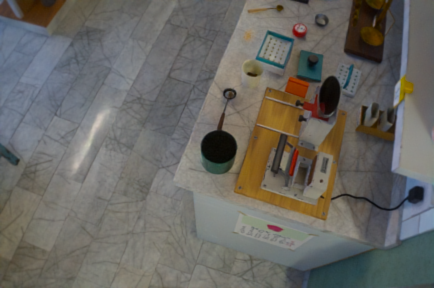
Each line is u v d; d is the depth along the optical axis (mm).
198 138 1023
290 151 909
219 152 940
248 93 1098
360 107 1070
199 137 1025
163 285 1670
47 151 1921
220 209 1125
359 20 1232
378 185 995
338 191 980
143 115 2054
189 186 961
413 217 836
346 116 1069
